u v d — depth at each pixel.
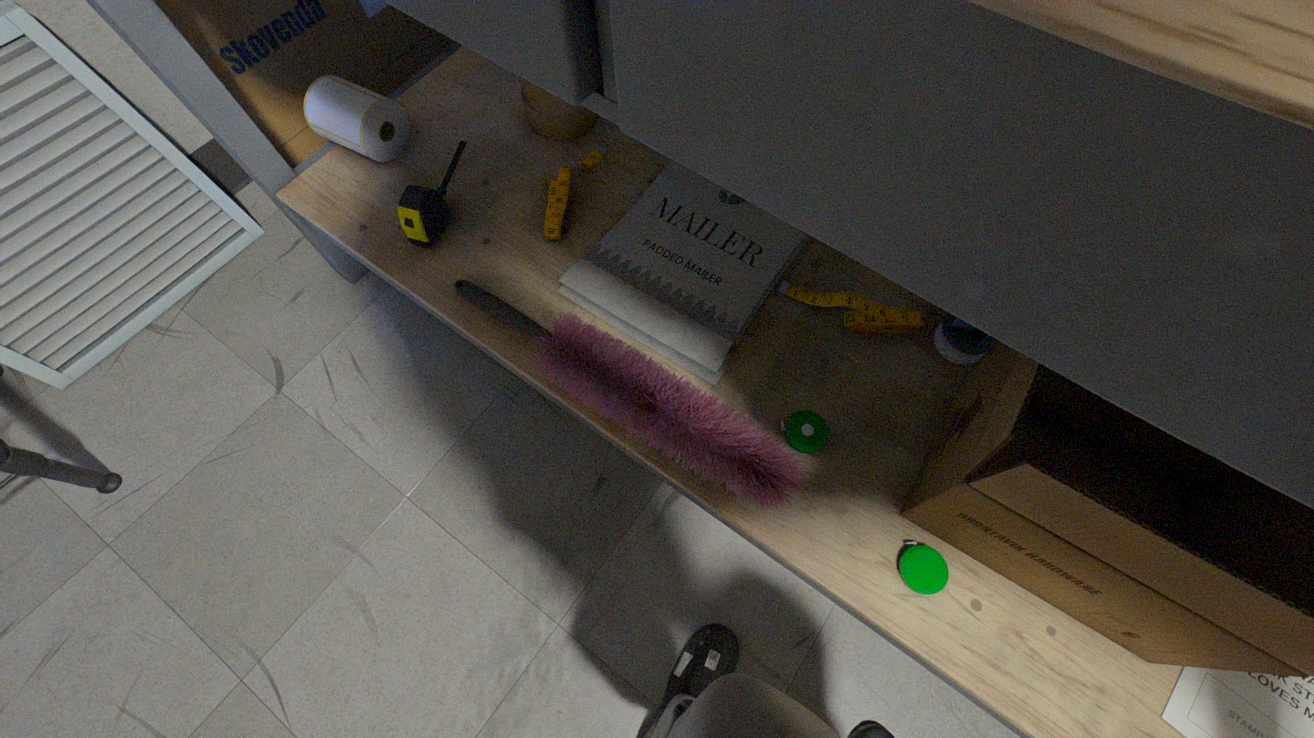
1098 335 0.164
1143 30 0.063
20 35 0.792
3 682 0.806
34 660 0.816
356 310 1.044
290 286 1.065
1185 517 0.647
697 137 0.203
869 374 0.723
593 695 0.794
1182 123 0.116
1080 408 0.644
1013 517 0.509
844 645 0.819
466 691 0.796
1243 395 0.152
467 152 0.874
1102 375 0.174
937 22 0.128
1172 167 0.122
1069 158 0.133
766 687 0.297
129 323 1.005
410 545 0.876
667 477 0.681
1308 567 0.495
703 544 0.876
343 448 0.938
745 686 0.285
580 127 0.872
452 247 0.803
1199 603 0.449
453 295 0.771
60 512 0.898
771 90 0.169
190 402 0.972
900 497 0.660
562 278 0.770
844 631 0.826
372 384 0.985
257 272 1.078
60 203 0.889
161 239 1.005
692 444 0.617
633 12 0.178
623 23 0.183
